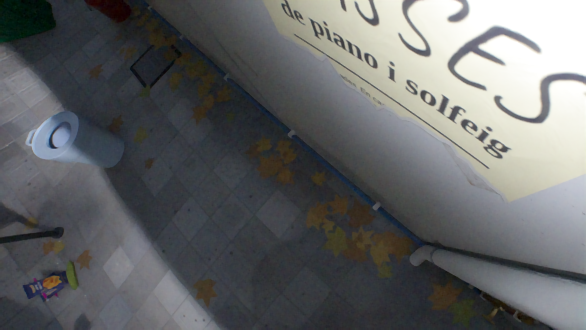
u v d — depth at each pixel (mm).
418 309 1295
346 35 232
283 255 1364
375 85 278
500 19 118
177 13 971
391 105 292
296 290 1319
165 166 1490
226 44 727
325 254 1366
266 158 1497
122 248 1364
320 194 1444
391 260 1356
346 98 383
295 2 242
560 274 342
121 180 1469
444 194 430
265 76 702
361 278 1335
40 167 1499
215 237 1385
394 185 674
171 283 1317
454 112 216
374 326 1275
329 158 1295
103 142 1347
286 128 1407
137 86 1646
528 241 329
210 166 1488
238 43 595
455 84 185
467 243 623
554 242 274
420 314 1287
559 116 139
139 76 1665
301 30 289
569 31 97
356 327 1273
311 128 890
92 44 1773
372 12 181
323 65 337
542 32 107
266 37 404
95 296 1286
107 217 1408
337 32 239
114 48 1752
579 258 257
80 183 1466
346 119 479
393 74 234
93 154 1299
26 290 1188
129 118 1581
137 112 1593
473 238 537
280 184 1463
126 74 1679
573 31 96
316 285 1328
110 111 1600
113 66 1704
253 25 398
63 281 1278
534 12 102
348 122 486
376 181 831
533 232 295
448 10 135
